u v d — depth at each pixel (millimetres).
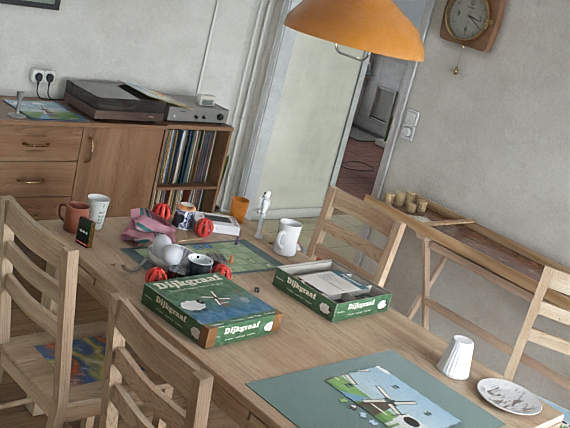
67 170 4199
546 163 3948
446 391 2411
